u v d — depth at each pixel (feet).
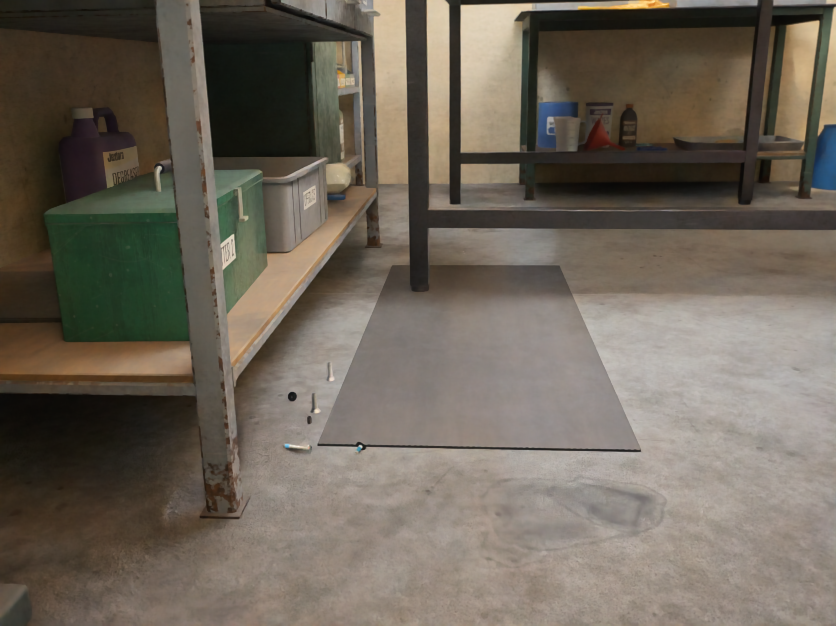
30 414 4.532
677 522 3.338
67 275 3.612
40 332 3.859
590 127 12.432
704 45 12.661
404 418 4.357
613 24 12.460
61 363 3.434
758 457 3.880
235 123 8.823
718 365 5.085
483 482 3.691
